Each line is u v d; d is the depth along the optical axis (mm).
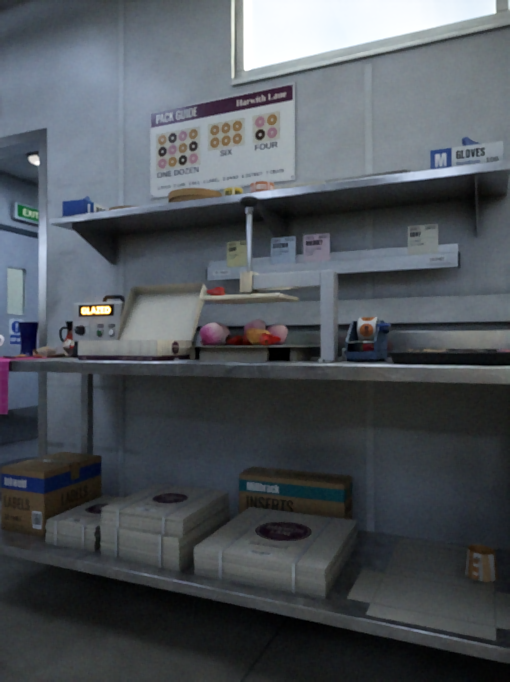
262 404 2325
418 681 1505
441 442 2028
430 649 1662
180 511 1758
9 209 5186
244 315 2319
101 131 2691
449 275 2021
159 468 2536
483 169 1673
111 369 1666
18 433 5272
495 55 1963
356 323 1686
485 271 1971
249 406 2350
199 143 2455
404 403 2084
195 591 1581
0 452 4695
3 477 2053
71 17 2775
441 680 1509
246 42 2421
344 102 2189
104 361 1679
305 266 2096
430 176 1736
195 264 2466
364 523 2143
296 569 1523
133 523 1755
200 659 1612
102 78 2691
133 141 2611
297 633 1755
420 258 1922
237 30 2422
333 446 2196
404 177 1770
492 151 1702
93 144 2711
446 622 1363
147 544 1725
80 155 2744
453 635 1304
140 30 2600
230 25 2403
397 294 2098
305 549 1626
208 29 2448
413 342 2005
